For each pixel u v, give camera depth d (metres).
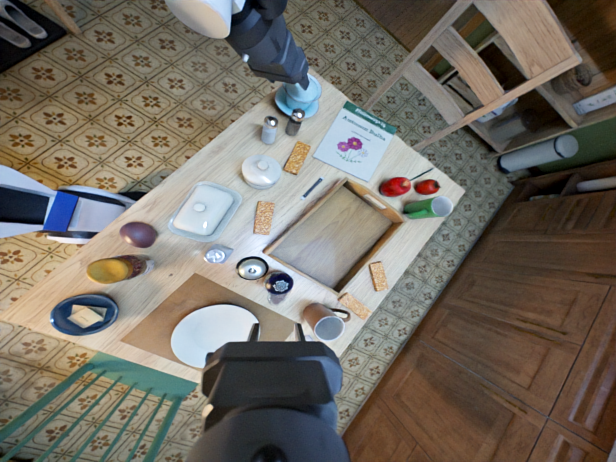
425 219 0.604
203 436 0.090
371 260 0.501
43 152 0.954
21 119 0.935
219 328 0.439
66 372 0.962
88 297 0.382
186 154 1.116
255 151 0.475
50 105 0.964
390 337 1.445
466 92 1.370
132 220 0.407
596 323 0.855
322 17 1.347
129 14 1.056
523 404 0.838
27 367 0.926
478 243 1.639
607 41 1.041
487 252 1.464
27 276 0.931
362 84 1.420
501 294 1.199
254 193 0.472
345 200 0.524
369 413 1.247
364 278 0.545
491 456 0.805
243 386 0.122
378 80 1.456
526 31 0.498
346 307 0.530
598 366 0.778
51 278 0.372
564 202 1.324
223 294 0.449
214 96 1.160
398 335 1.463
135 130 1.054
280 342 0.170
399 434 1.064
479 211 1.698
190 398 1.100
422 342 1.334
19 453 0.914
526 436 0.776
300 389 0.121
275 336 0.477
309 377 0.132
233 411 0.107
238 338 0.449
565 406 0.762
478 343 1.105
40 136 0.952
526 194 1.666
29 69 0.946
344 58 1.386
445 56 0.611
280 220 0.487
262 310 0.471
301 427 0.086
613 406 0.694
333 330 0.445
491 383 0.965
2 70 0.914
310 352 0.157
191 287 0.432
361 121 0.546
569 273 1.040
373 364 1.404
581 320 0.892
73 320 0.372
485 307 1.209
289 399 0.109
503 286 1.223
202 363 0.418
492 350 1.039
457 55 0.596
